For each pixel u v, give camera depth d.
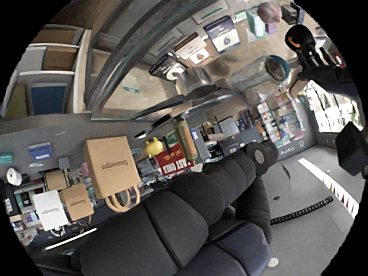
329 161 2.020
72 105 0.330
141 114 0.333
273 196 2.745
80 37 0.410
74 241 3.351
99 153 0.448
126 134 0.573
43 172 0.414
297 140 4.381
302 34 0.107
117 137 0.543
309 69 0.089
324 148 2.888
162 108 0.344
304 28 0.089
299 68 1.970
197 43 0.393
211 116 4.511
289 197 2.228
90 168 0.431
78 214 0.494
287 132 4.537
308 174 2.453
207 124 3.750
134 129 0.558
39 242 2.125
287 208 1.928
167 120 0.320
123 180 0.497
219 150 6.641
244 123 5.812
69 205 0.471
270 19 0.100
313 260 0.457
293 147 4.547
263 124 2.445
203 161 2.770
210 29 0.323
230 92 0.299
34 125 0.168
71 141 0.358
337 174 1.339
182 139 0.285
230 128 5.570
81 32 0.369
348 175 0.926
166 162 1.053
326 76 0.059
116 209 0.500
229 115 5.434
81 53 0.356
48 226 0.306
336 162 1.666
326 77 0.059
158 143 0.817
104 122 0.375
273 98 2.411
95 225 5.622
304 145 4.175
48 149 0.278
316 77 0.080
